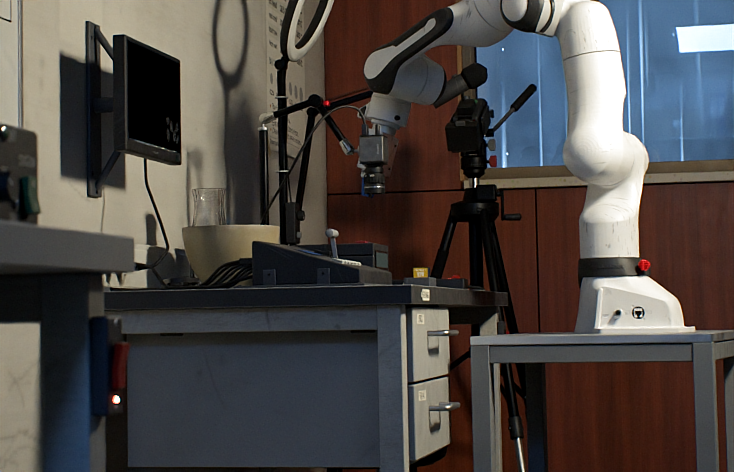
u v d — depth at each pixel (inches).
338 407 113.27
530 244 194.62
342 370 113.38
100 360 55.48
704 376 119.63
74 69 122.42
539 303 193.95
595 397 191.89
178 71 130.09
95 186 124.78
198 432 115.21
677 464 189.48
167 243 122.25
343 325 111.32
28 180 56.36
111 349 55.71
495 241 179.46
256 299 111.72
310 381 113.79
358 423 112.91
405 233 197.81
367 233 198.77
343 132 200.20
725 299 189.55
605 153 127.47
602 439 191.41
